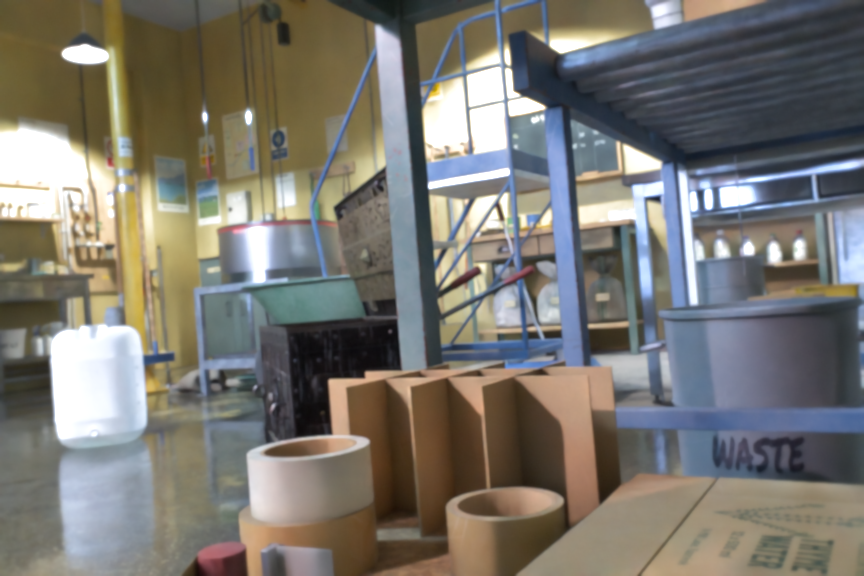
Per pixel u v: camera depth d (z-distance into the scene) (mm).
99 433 2742
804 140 1550
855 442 1094
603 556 473
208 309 6697
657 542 491
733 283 2927
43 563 1447
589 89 1044
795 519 514
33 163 6042
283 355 1996
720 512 542
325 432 1898
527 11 5448
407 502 754
